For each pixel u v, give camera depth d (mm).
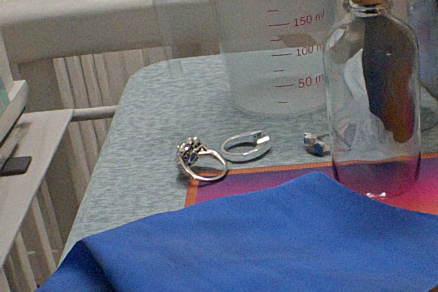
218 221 346
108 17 571
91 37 578
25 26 574
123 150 439
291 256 333
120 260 319
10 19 573
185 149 400
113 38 578
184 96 489
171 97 490
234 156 414
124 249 325
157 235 335
